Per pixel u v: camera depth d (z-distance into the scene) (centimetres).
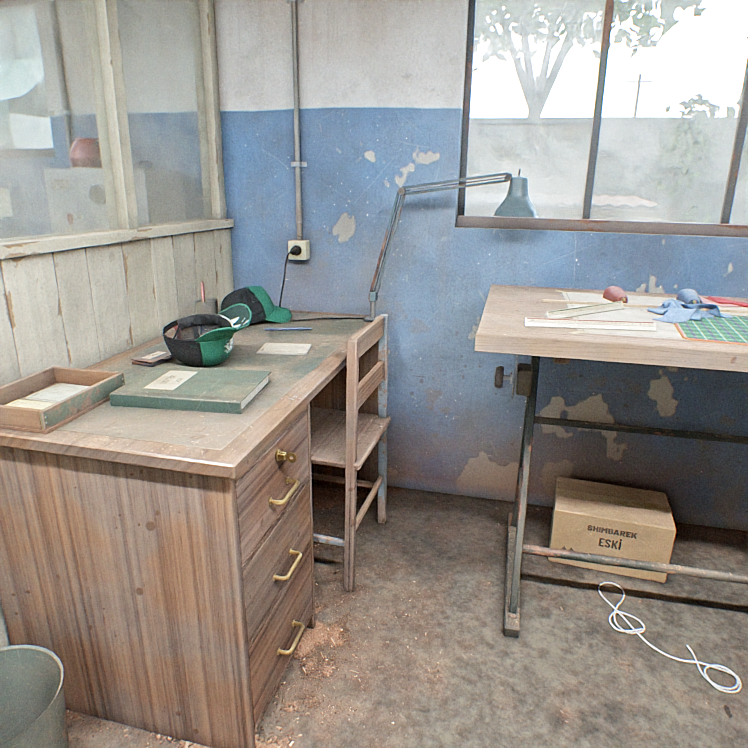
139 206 205.5
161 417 123.1
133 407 128.4
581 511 191.9
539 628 168.8
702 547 207.9
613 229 202.3
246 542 115.8
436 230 211.7
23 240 136.2
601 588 186.1
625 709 142.0
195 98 217.7
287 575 132.6
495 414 227.9
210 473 104.4
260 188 222.5
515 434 228.5
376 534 214.1
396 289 222.0
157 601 120.4
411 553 203.2
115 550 118.8
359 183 213.1
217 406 125.6
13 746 101.4
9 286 130.0
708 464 214.1
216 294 224.0
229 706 125.1
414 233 213.9
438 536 213.4
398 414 237.8
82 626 128.6
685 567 162.9
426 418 235.4
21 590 129.9
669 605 178.4
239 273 235.3
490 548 206.6
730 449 210.5
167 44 213.9
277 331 196.9
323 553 202.5
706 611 175.8
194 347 150.4
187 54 213.4
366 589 184.6
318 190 217.4
